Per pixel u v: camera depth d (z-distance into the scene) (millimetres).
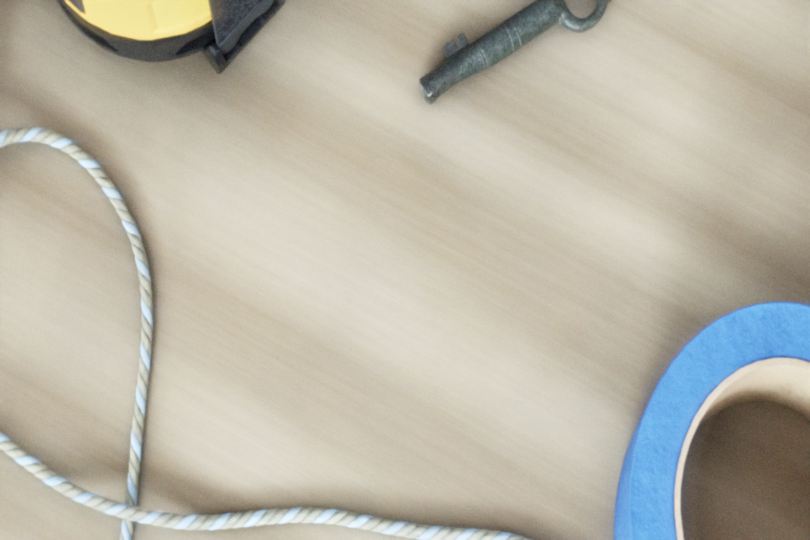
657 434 673
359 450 721
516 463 720
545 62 750
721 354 679
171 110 746
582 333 729
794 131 744
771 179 741
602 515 716
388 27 752
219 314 731
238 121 745
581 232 737
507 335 729
